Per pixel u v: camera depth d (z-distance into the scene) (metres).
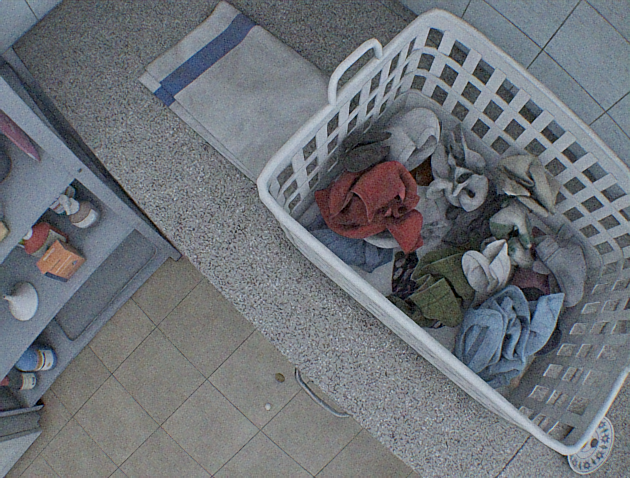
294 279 0.709
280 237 0.722
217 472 1.435
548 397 0.581
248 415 1.493
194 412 1.480
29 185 0.731
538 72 0.719
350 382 0.679
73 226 1.099
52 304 1.048
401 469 1.479
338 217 0.633
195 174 0.736
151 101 0.761
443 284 0.609
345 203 0.616
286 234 0.665
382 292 0.707
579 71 0.641
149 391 1.484
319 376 0.678
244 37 0.790
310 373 0.678
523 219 0.618
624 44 0.526
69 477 1.371
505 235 0.658
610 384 0.476
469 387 0.577
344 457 1.480
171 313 1.553
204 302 1.571
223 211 0.725
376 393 0.677
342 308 0.703
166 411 1.473
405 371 0.687
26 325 1.028
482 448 0.664
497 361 0.575
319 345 0.688
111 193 0.913
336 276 0.596
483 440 0.668
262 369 1.533
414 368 0.689
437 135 0.640
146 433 1.447
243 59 0.784
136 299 1.554
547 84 0.724
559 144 0.600
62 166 0.744
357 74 0.528
